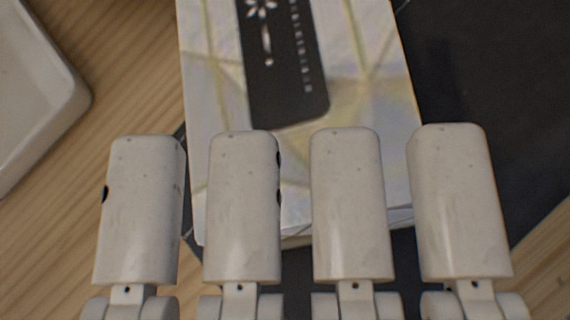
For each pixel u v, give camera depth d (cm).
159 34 36.0
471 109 25.5
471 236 7.2
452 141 7.8
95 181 34.6
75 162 35.8
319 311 7.0
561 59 24.4
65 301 32.7
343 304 7.1
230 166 7.9
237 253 7.3
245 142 8.0
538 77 24.6
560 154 23.3
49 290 33.5
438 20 27.6
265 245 7.4
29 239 35.5
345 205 7.5
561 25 24.9
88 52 38.5
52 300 33.2
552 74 24.4
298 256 27.1
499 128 24.7
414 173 8.1
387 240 7.4
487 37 26.2
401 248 25.0
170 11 36.2
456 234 7.2
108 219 7.7
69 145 36.6
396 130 17.5
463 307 6.9
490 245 7.1
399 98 17.8
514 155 24.1
